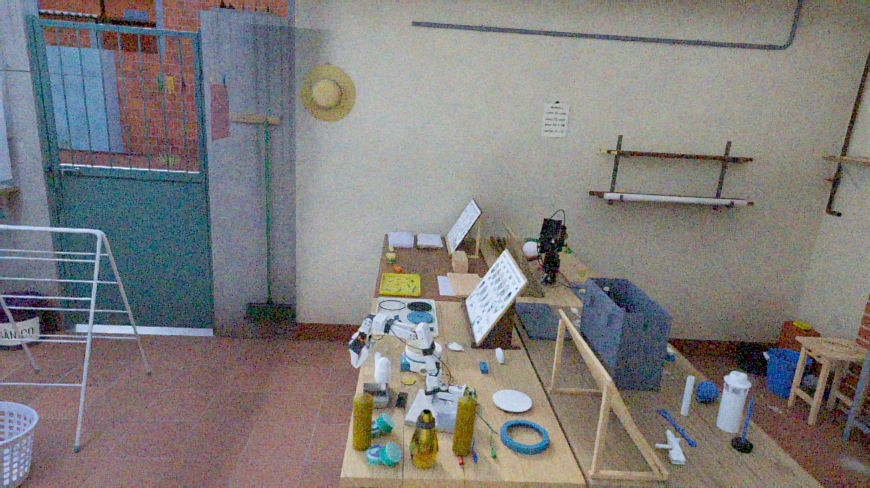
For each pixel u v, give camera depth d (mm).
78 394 3002
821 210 3723
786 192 3679
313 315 3767
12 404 2444
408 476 1318
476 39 3341
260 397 3071
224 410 2930
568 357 2000
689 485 1358
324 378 3315
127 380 3166
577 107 3474
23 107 3338
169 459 2529
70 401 2934
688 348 3954
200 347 3610
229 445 2648
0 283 3616
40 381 3108
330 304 3752
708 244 3753
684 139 3557
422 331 1508
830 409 3347
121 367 3304
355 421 1381
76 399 2955
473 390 1704
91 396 2989
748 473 1421
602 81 3438
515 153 3533
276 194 3537
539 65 3397
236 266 3653
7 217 3506
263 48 3304
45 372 3204
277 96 3379
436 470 1345
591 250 3729
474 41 3344
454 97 3425
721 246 3761
